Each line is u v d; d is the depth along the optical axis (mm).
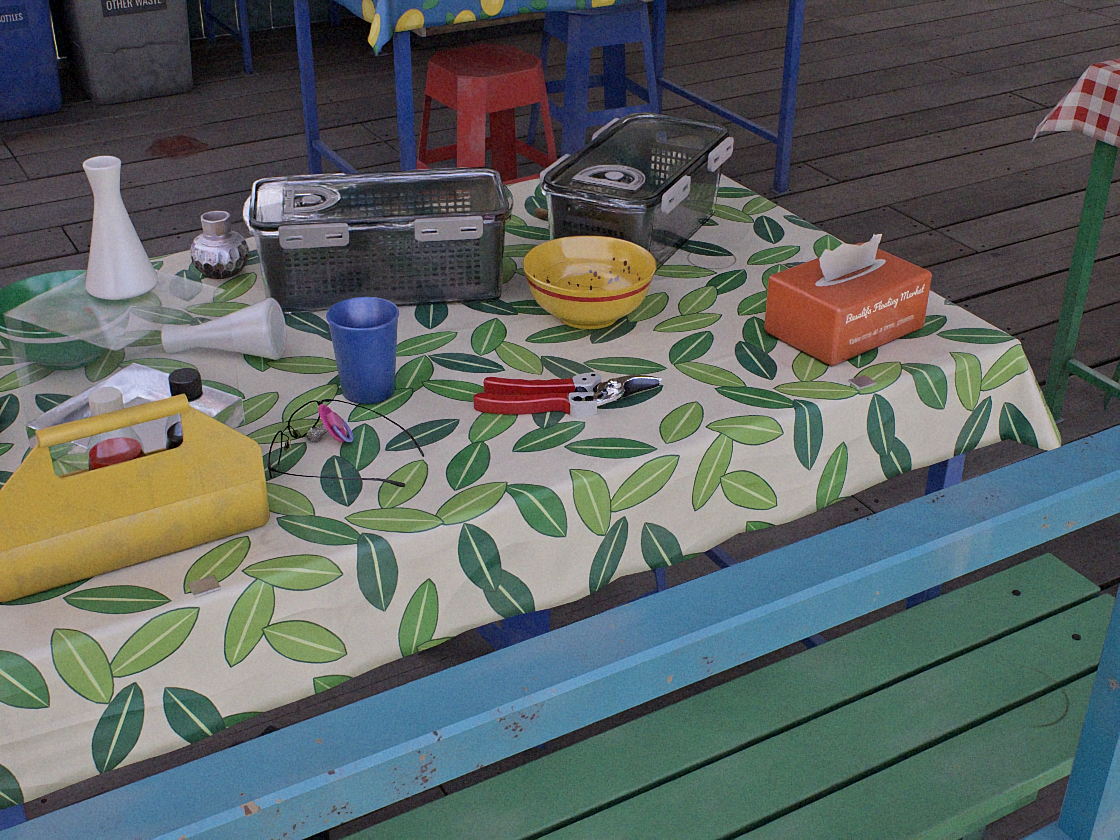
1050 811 2021
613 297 1611
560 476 1405
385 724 777
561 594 1440
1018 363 1665
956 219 3831
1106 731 1206
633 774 1473
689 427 1486
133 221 3788
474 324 1682
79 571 1248
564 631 845
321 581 1293
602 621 853
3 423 1484
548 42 4123
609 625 850
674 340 1651
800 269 1640
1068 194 4005
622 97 4299
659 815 1425
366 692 2225
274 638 1290
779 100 4661
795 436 1526
